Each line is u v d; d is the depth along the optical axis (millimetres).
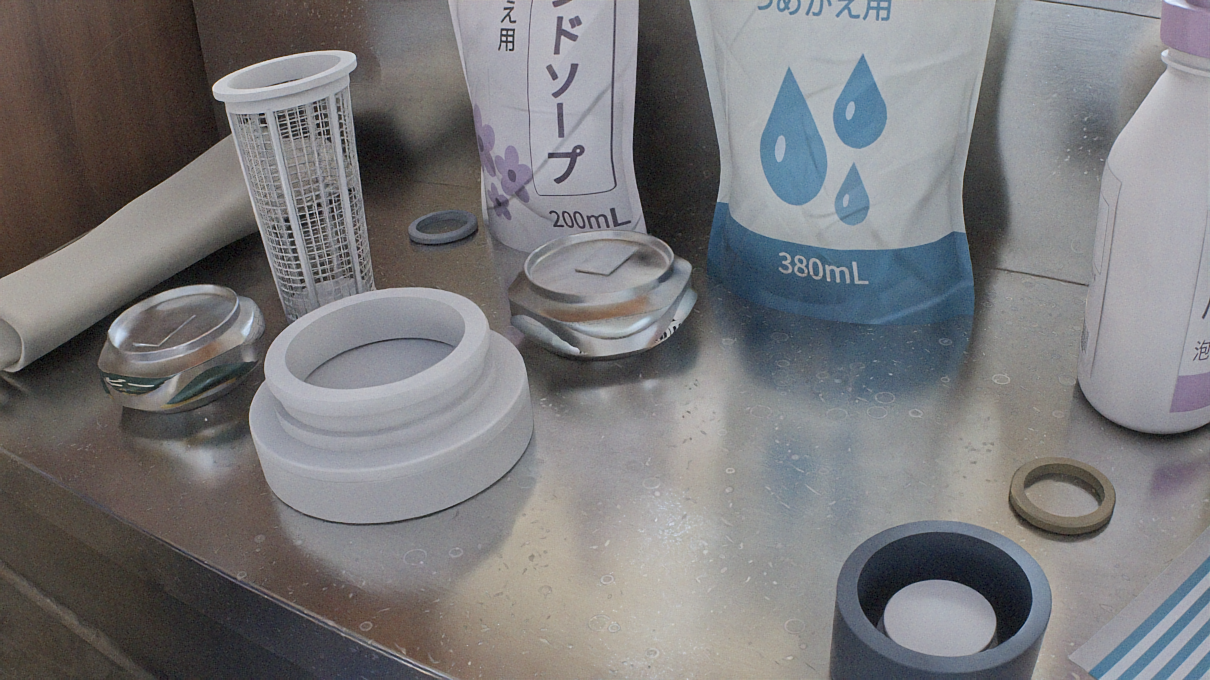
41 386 409
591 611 273
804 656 250
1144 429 308
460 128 542
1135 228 284
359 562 297
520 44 417
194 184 519
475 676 255
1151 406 303
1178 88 276
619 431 345
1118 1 339
